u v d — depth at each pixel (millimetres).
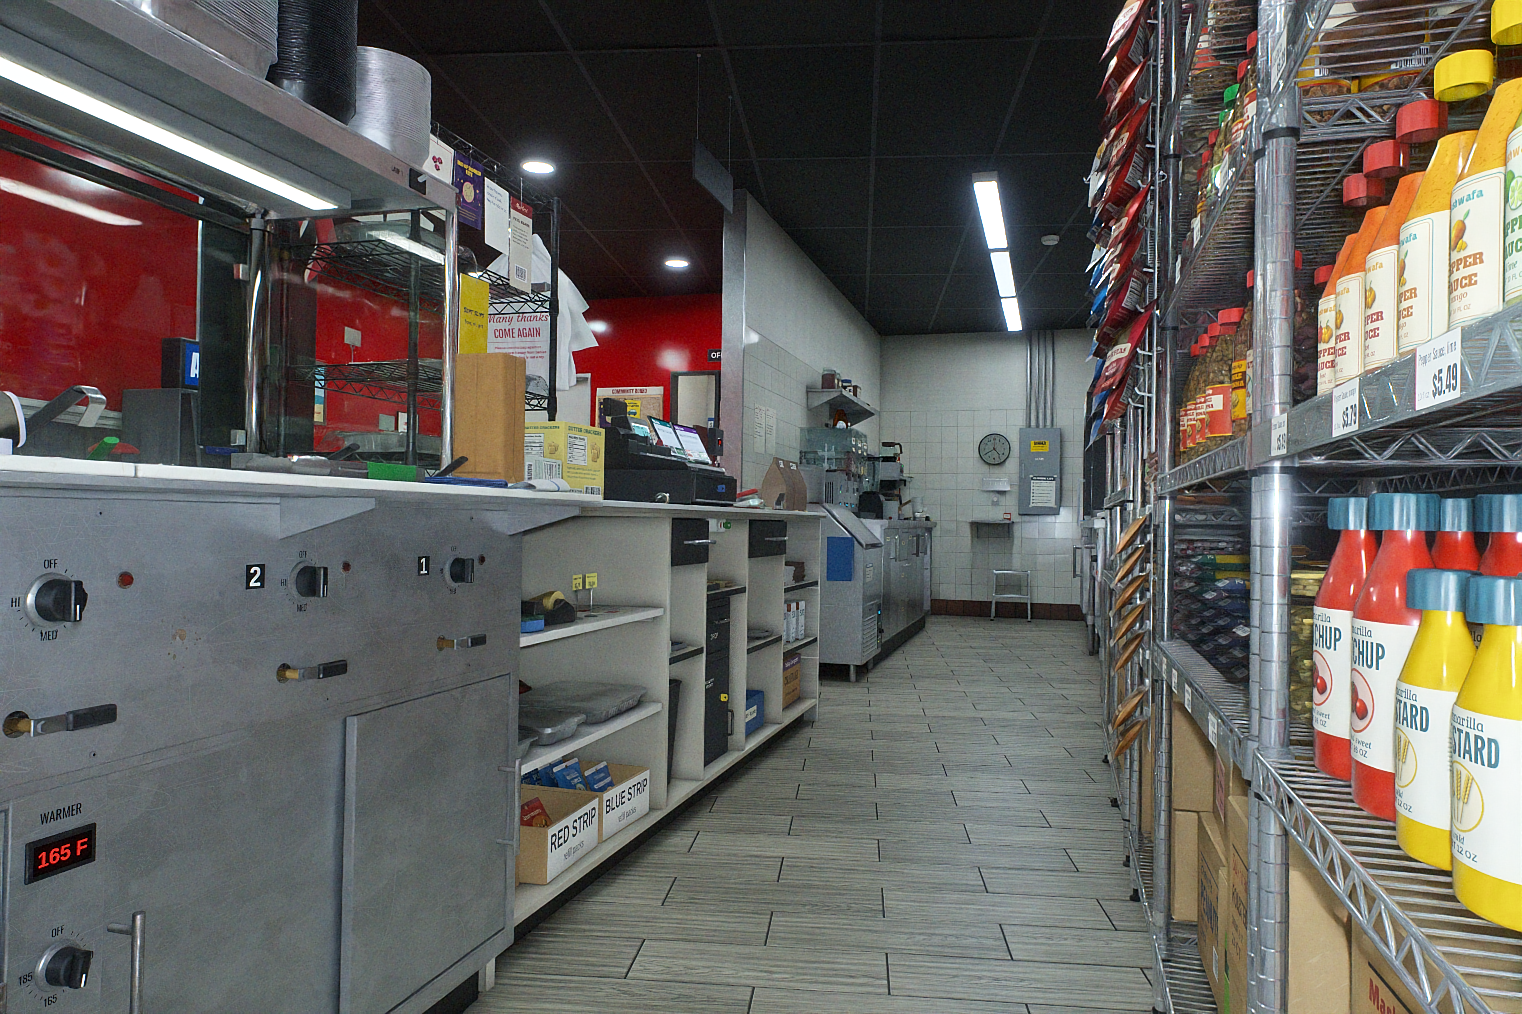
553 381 2550
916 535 7267
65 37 1291
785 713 4062
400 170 1710
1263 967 891
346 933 1412
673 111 4538
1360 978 806
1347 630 790
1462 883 530
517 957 2003
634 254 6995
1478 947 702
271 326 2102
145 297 4145
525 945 2059
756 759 3692
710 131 4764
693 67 4097
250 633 1222
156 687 1096
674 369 8244
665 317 8273
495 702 1764
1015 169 5205
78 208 3788
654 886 2400
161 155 1709
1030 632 8239
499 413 1905
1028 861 2624
